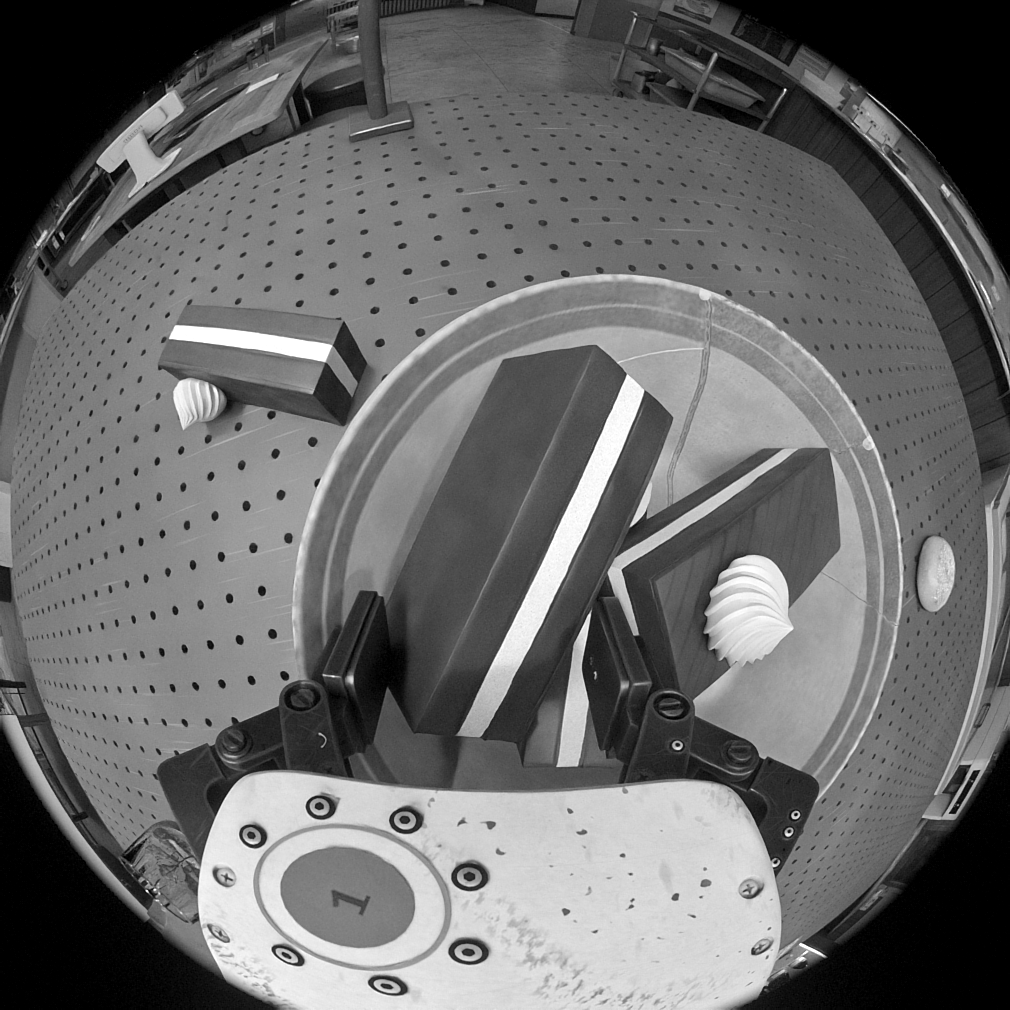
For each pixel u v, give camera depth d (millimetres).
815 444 167
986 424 575
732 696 207
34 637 181
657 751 77
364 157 264
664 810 56
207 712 204
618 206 269
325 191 256
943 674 242
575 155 276
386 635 129
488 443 138
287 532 223
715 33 521
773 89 707
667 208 273
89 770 168
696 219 274
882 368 275
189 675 206
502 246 256
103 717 188
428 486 180
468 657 112
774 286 271
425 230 254
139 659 202
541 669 126
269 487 226
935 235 436
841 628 164
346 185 258
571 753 158
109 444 219
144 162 348
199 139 467
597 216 266
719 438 205
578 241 261
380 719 146
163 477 221
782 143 330
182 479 222
